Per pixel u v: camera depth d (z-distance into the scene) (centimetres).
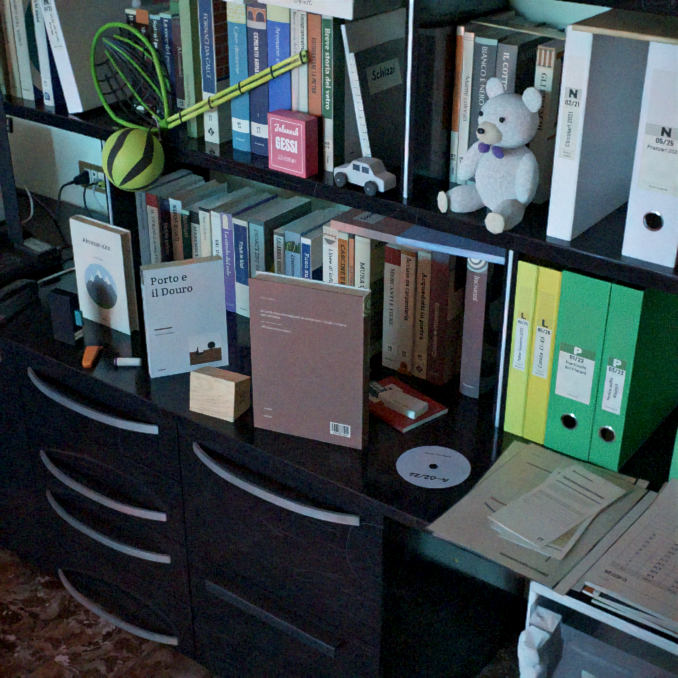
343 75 186.9
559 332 172.4
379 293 205.3
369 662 188.7
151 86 221.4
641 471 176.2
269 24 187.9
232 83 198.0
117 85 227.5
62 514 225.8
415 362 202.0
